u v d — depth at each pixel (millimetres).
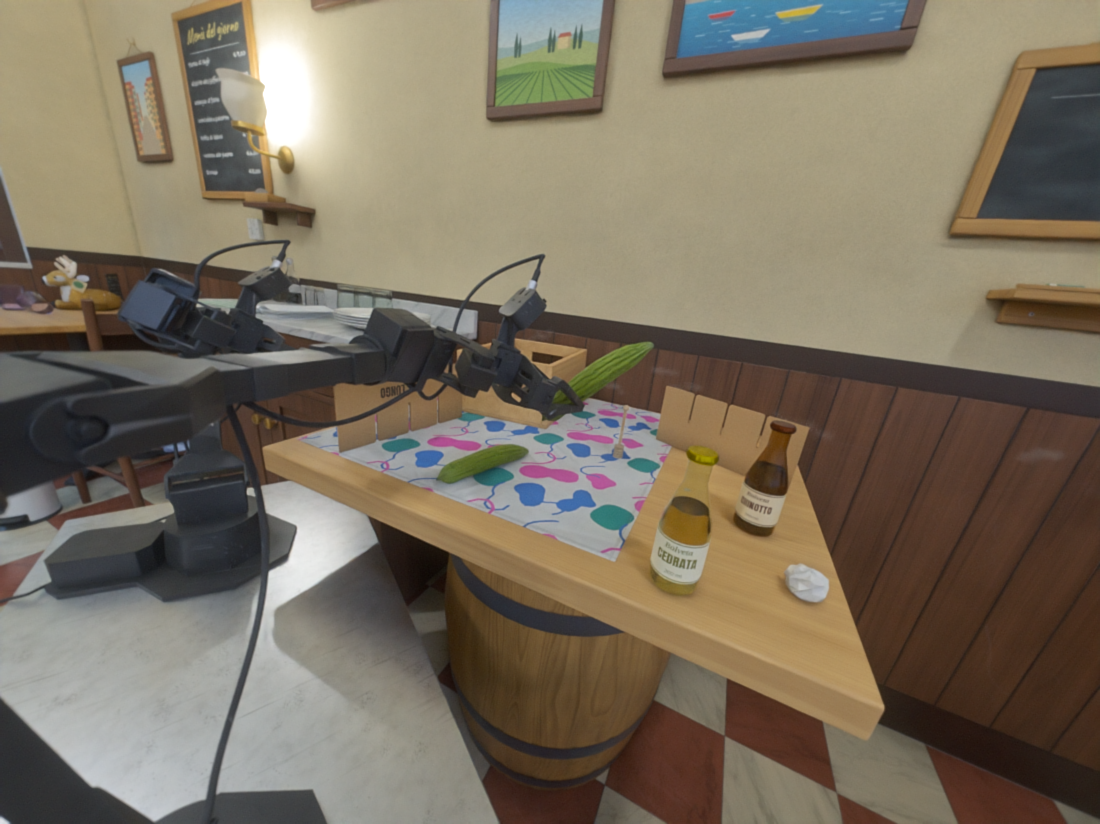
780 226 887
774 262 909
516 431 847
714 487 689
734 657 376
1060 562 825
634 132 967
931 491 890
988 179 720
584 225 1076
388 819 366
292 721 435
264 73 1439
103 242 2027
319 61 1320
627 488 650
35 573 588
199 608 559
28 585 567
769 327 946
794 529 583
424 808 376
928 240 788
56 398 140
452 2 1079
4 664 461
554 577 449
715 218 938
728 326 984
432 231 1295
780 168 861
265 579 307
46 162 1814
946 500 882
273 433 1244
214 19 1462
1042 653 877
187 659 489
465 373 434
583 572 447
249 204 1510
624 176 1001
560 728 726
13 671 455
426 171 1248
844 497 969
